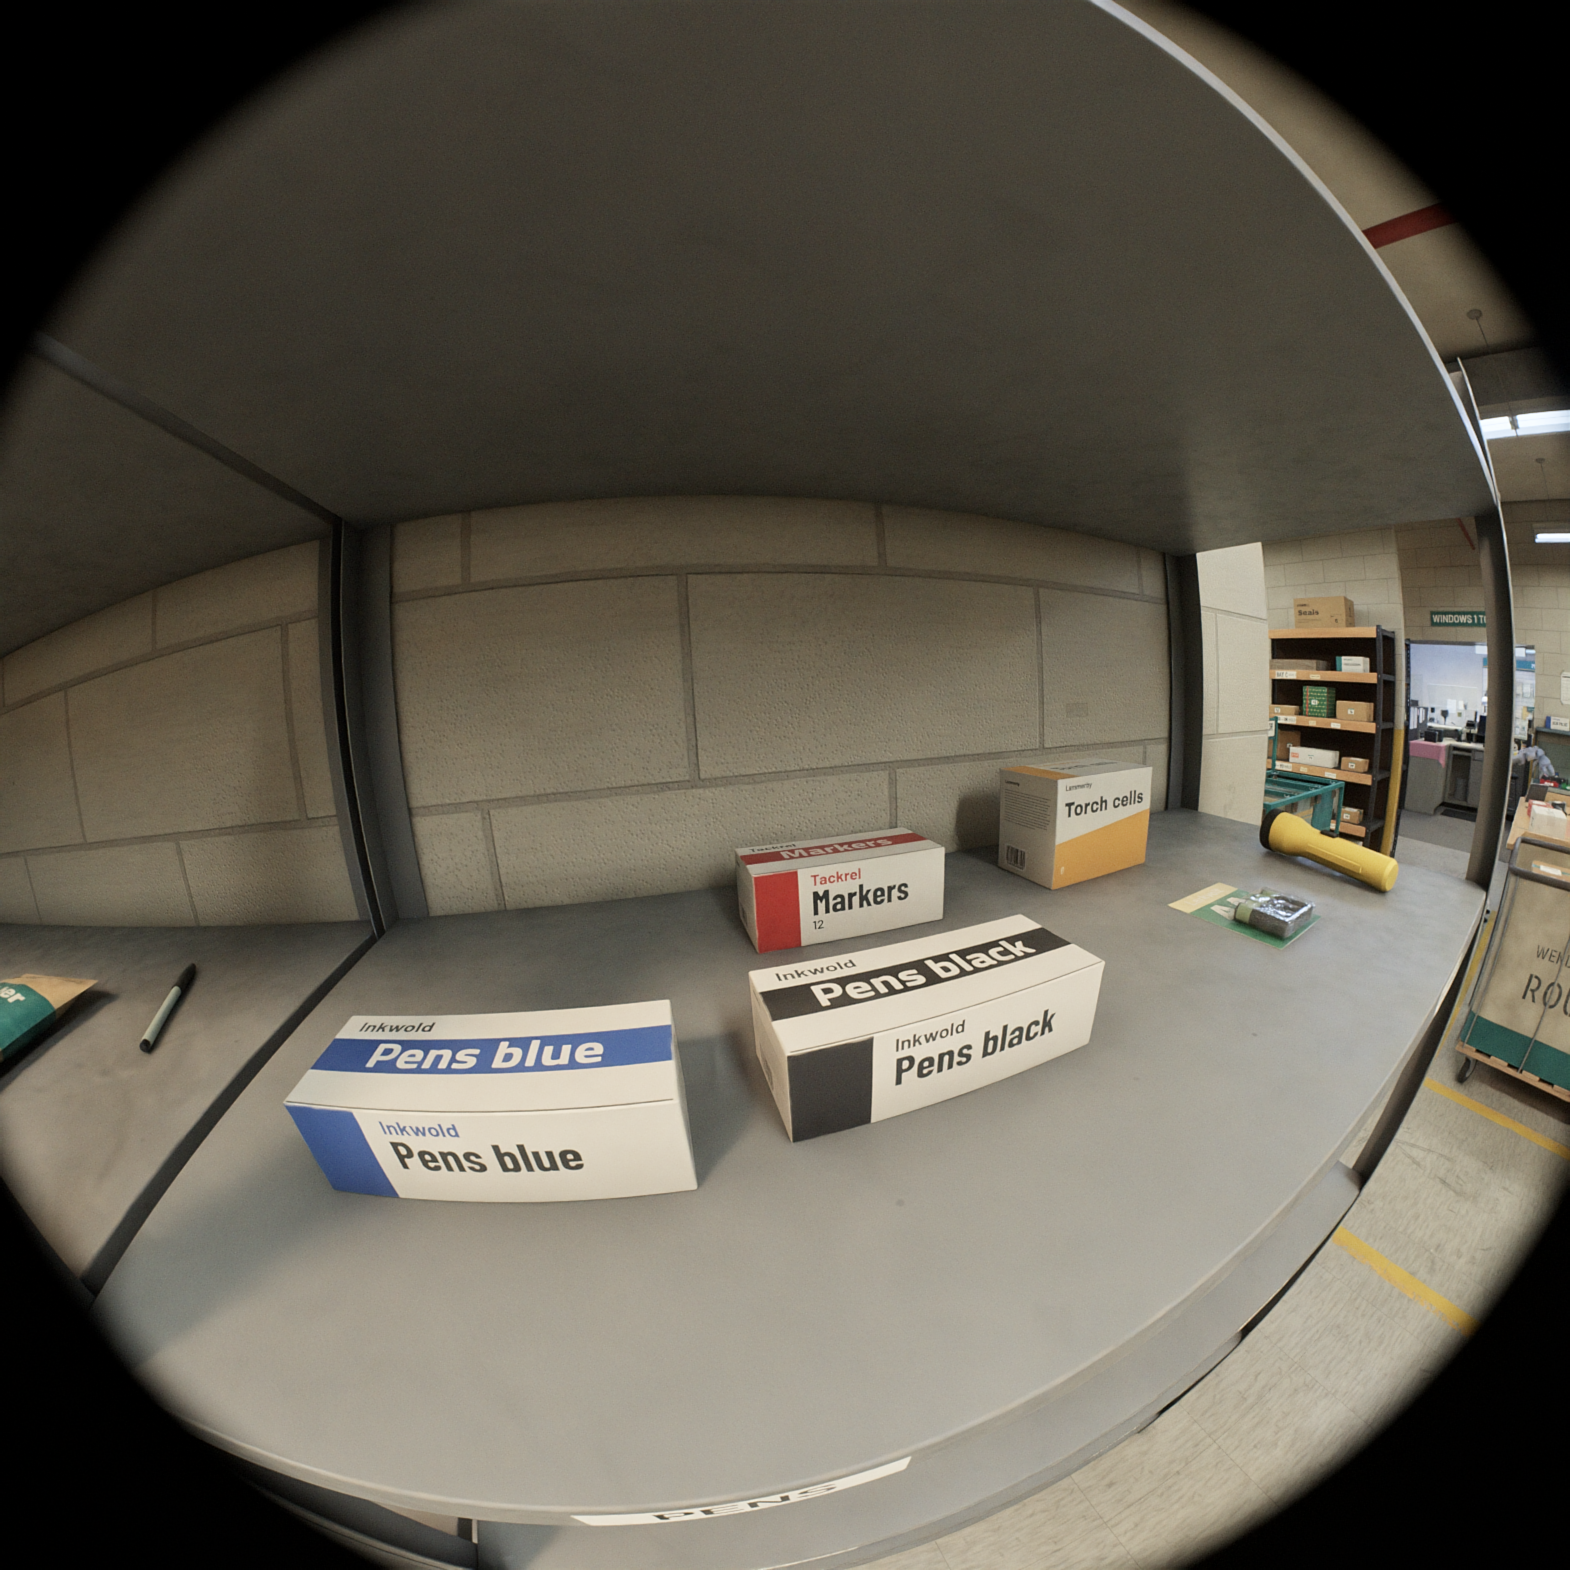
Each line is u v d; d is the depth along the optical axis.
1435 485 0.203
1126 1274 0.109
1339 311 0.105
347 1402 0.056
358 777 0.390
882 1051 0.199
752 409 0.302
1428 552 2.623
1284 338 0.144
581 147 0.089
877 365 0.251
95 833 0.312
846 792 0.545
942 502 0.494
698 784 0.505
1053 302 0.176
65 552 0.157
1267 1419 0.322
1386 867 0.299
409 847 0.435
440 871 0.451
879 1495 0.182
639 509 0.451
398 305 0.140
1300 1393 0.333
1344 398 0.167
